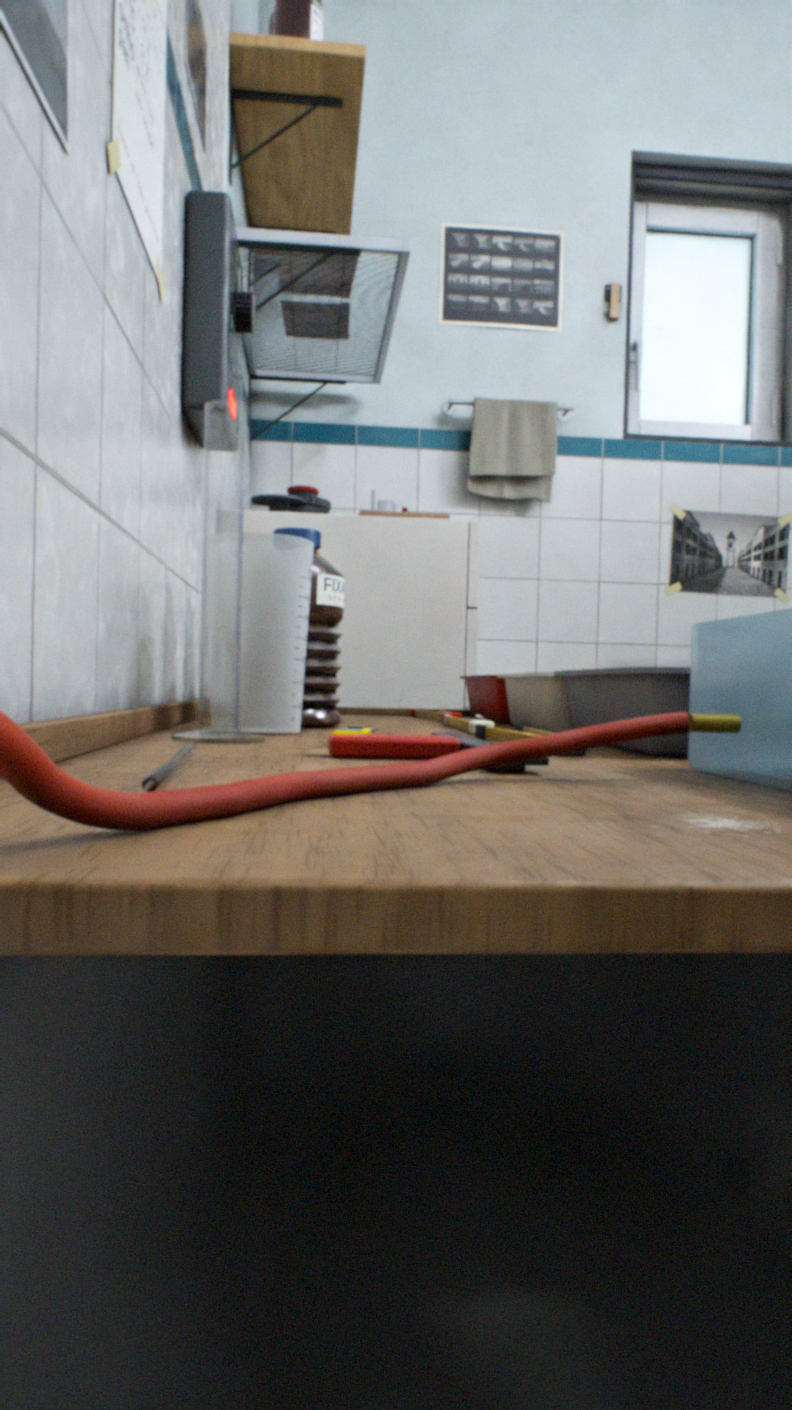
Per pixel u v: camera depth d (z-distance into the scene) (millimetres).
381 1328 728
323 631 927
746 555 2283
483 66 2201
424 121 2190
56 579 542
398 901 213
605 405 2247
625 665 2260
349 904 212
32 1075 255
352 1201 904
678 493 2265
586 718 777
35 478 496
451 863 235
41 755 221
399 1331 726
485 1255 827
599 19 2226
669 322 2444
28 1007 254
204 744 653
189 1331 527
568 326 2234
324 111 1589
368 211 2181
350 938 212
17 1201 235
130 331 736
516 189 2214
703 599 2277
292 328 1851
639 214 2401
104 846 246
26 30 458
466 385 2212
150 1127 455
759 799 396
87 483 609
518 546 2228
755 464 2282
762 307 2439
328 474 2180
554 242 2224
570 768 530
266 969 1113
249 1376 644
